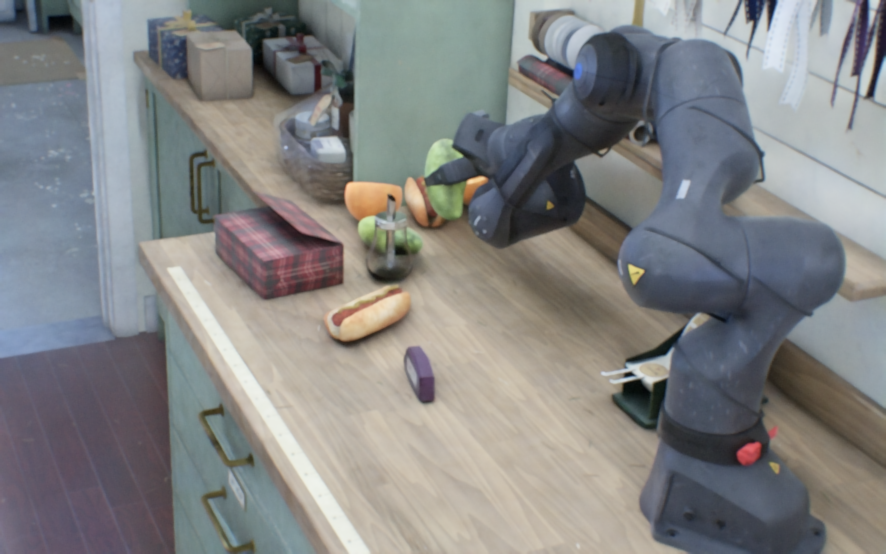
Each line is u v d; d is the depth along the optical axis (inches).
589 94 69.48
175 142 136.29
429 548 64.54
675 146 64.18
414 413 75.35
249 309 85.77
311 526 66.29
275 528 77.78
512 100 105.89
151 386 146.37
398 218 88.49
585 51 69.79
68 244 177.74
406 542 64.90
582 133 76.59
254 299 87.03
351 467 70.40
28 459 133.20
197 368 89.48
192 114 125.11
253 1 143.88
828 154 72.43
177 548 103.87
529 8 101.37
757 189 77.46
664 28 84.48
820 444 73.93
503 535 65.65
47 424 138.95
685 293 60.65
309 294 87.93
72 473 131.33
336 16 136.19
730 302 61.30
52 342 153.85
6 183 195.43
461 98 104.62
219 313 85.15
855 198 71.02
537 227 82.96
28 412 140.86
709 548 64.65
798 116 74.19
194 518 96.85
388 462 70.93
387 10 99.26
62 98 229.37
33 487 129.05
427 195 98.91
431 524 66.25
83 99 229.28
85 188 194.78
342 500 67.77
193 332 83.05
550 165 78.15
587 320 86.02
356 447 72.09
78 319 159.21
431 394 76.15
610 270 92.72
